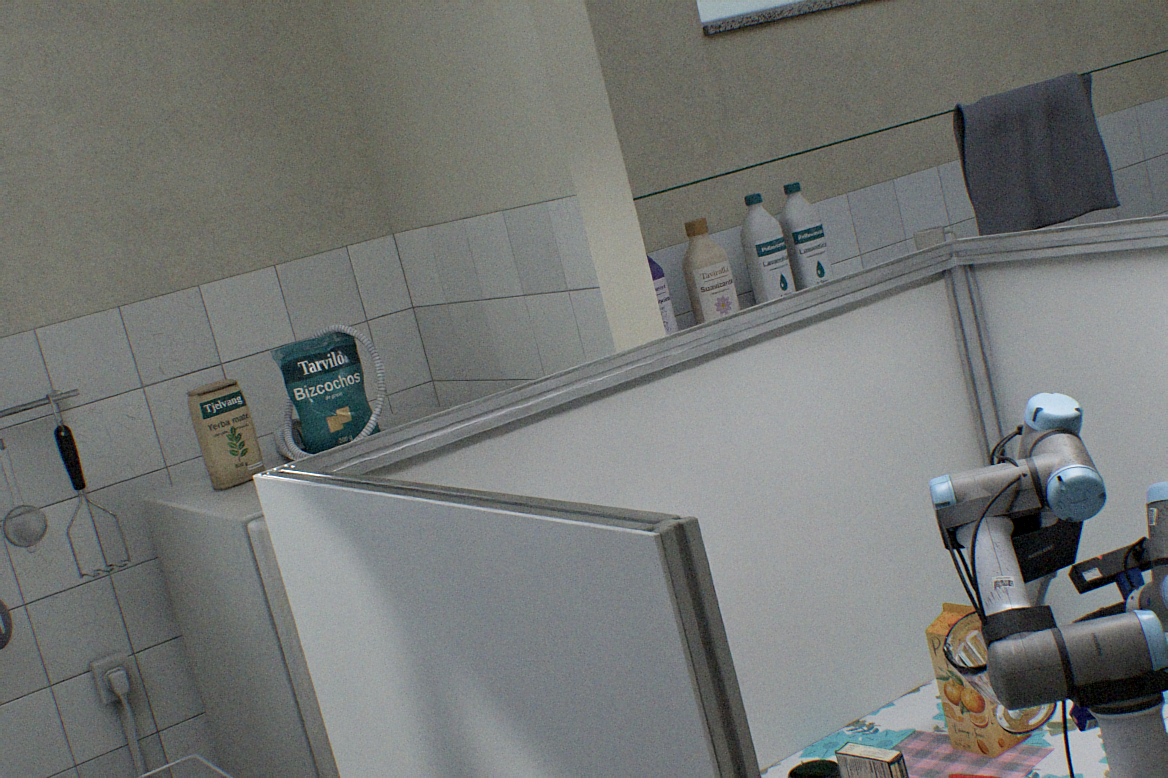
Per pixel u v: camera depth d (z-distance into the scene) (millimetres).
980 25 3839
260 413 2872
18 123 2648
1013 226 3146
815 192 3563
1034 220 3191
